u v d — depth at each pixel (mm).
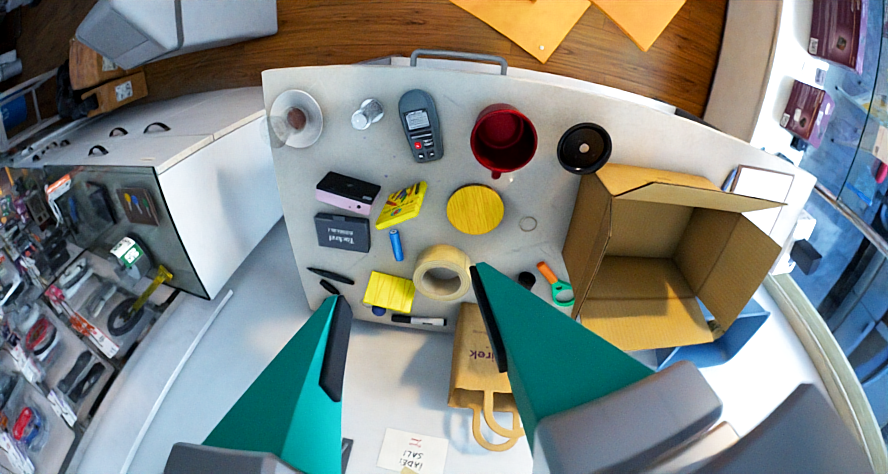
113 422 349
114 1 346
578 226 492
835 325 1477
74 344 448
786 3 438
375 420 561
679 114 951
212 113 831
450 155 495
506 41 1117
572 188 503
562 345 51
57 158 563
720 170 435
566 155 423
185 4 590
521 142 453
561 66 1144
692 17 884
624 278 512
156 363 524
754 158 404
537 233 562
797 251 647
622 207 506
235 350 642
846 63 319
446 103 448
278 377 56
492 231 570
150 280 741
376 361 686
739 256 356
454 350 649
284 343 689
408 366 683
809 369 533
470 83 427
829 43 369
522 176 502
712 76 1010
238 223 803
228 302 764
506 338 56
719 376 617
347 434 525
